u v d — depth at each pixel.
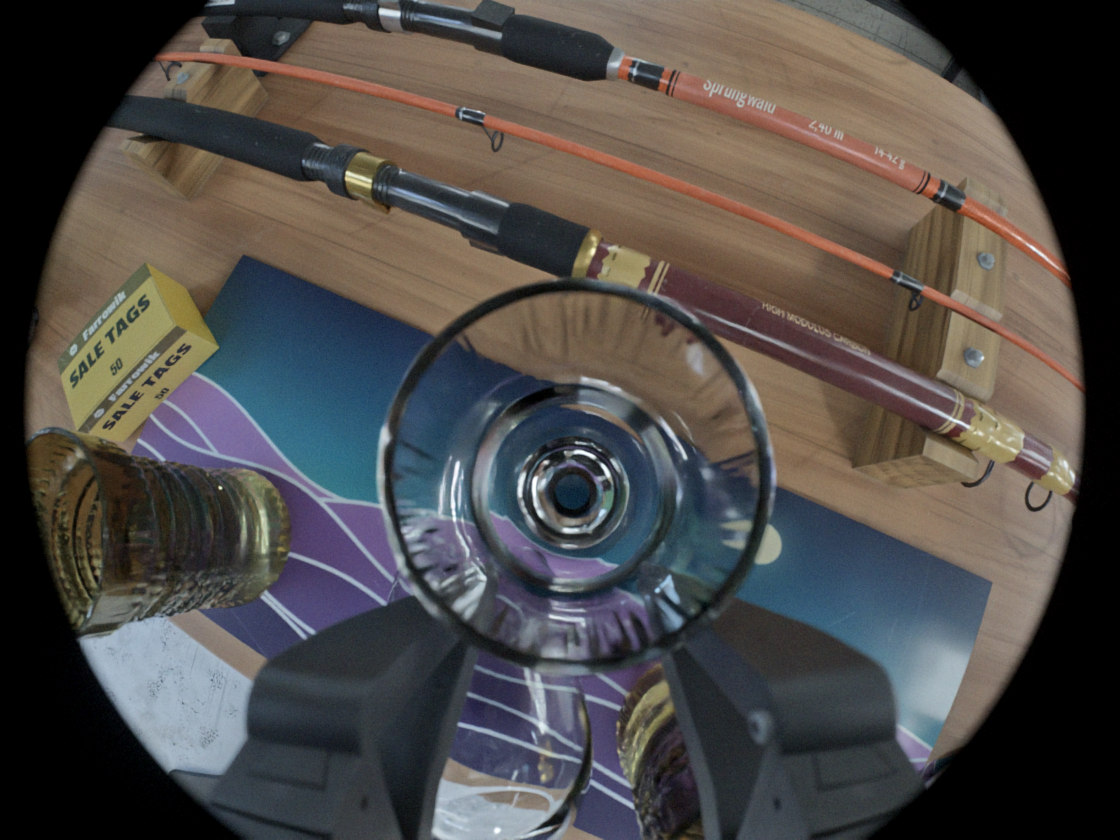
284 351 0.267
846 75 0.305
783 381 0.254
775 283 0.268
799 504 0.236
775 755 0.059
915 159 0.286
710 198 0.219
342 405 0.258
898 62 0.309
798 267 0.270
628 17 0.323
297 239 0.288
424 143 0.301
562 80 0.309
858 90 0.301
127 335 0.235
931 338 0.211
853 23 1.477
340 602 0.233
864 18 1.487
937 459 0.185
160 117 0.241
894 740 0.057
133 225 0.300
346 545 0.240
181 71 0.261
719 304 0.198
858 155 0.222
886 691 0.059
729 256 0.273
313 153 0.226
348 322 0.269
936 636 0.216
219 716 0.340
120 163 0.317
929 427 0.193
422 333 0.266
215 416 0.259
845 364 0.191
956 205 0.215
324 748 0.060
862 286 0.266
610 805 0.206
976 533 0.230
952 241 0.218
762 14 0.322
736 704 0.072
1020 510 0.231
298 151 0.225
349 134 0.306
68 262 0.298
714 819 0.079
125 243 0.296
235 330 0.271
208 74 0.264
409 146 0.301
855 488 0.239
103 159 0.322
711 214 0.280
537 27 0.238
